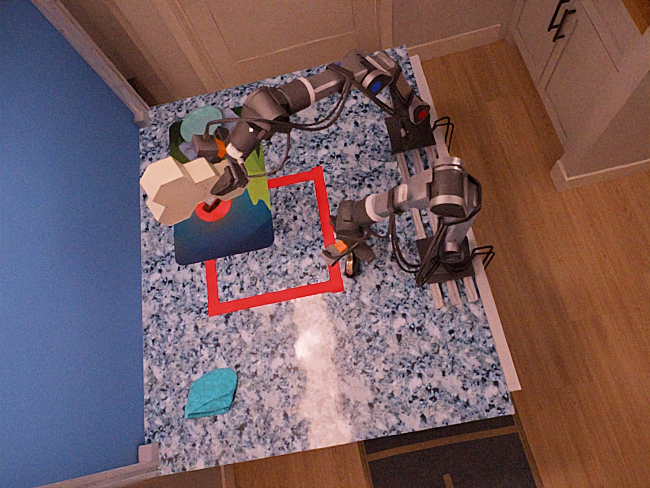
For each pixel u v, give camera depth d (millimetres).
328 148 1366
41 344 875
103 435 999
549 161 2210
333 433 1093
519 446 1813
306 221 1295
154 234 1354
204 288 1271
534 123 2291
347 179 1321
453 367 1103
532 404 1862
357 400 1110
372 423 1088
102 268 1128
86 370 989
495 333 1118
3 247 833
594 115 1724
